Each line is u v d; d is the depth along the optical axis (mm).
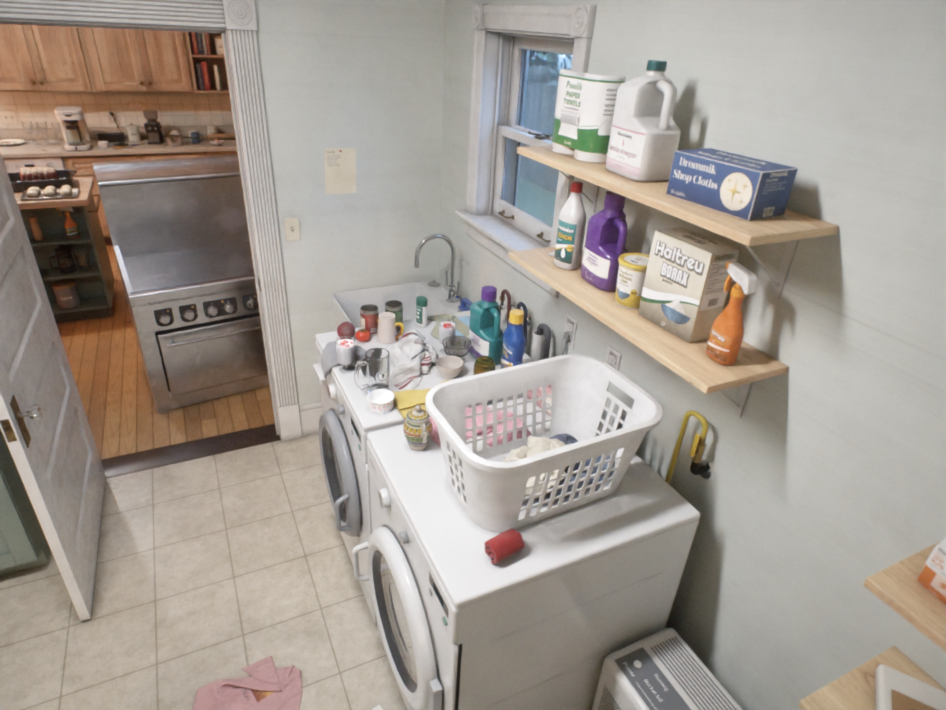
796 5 1253
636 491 1690
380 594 1987
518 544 1442
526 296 2493
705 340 1512
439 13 2708
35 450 2042
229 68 2489
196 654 2237
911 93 1090
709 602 1808
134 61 5483
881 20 1114
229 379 3664
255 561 2627
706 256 1391
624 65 1741
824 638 1460
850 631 1392
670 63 1585
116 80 5495
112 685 2120
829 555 1408
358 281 3145
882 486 1264
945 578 961
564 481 1612
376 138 2844
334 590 2516
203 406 3622
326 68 2613
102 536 2705
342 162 2826
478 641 1443
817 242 1301
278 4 2428
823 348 1331
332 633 2341
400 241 3143
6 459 2308
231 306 3442
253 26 2403
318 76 2613
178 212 3697
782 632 1575
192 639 2289
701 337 1503
